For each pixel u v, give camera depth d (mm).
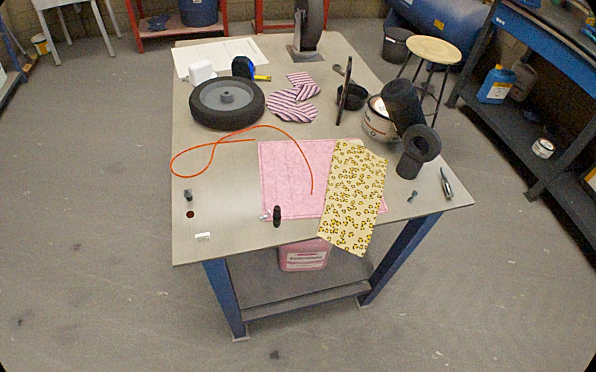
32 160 1647
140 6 2596
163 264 1306
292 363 1087
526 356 1119
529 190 1696
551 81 1982
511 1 1546
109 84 2198
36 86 2159
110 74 2293
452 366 1099
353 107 815
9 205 1428
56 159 1665
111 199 1510
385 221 595
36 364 971
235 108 747
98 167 1646
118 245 1346
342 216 584
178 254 520
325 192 628
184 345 1098
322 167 676
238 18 3055
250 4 2976
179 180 629
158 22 2570
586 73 1225
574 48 1239
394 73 2560
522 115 1982
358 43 2908
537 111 2044
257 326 1167
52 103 2017
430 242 1472
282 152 698
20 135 1782
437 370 1088
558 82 1928
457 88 2145
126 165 1670
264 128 758
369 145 742
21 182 1534
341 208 594
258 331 1155
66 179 1573
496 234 1526
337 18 3318
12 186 1510
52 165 1632
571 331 1181
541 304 1274
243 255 1134
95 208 1467
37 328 1063
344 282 1090
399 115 607
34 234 1337
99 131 1844
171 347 1088
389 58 2651
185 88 853
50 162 1646
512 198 1703
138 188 1570
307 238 559
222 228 560
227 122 708
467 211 1616
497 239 1505
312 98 859
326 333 1167
